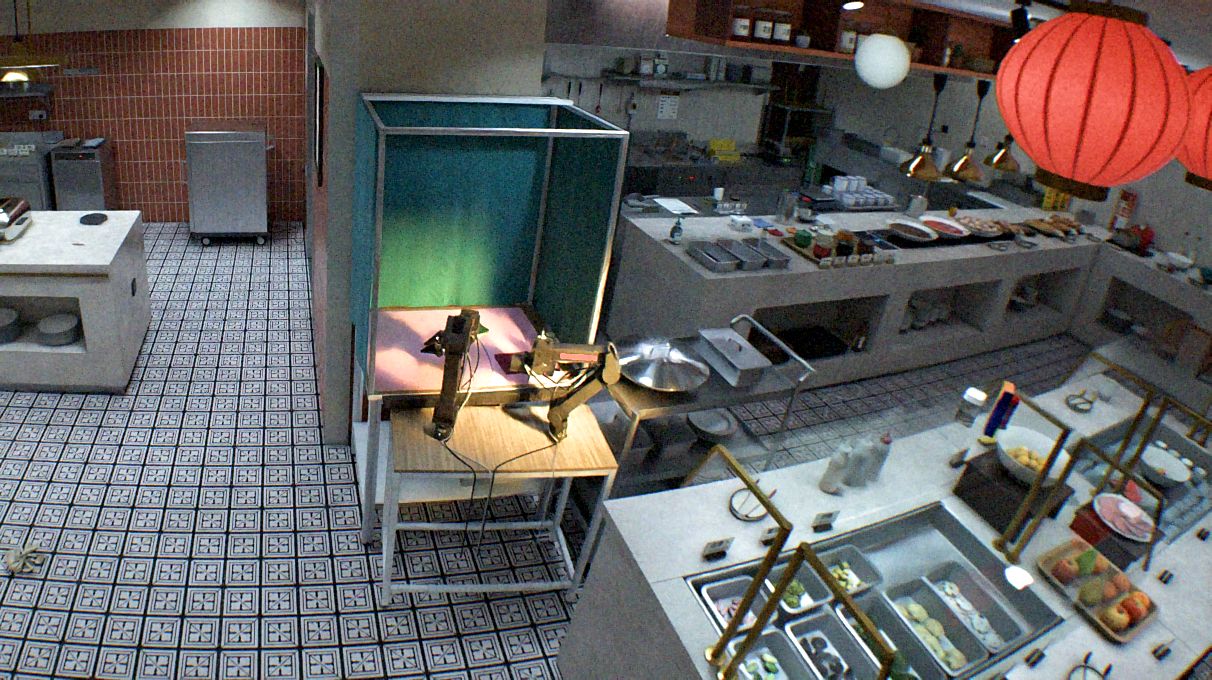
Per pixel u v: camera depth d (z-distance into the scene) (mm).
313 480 3006
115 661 1991
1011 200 4758
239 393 3683
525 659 2037
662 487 2592
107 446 3163
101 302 3388
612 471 2021
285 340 4268
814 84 7972
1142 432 1618
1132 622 857
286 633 2170
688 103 6318
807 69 7889
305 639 2146
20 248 3475
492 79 2703
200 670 1991
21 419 3309
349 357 3093
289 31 5793
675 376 2177
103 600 2250
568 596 2249
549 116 2726
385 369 2482
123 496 2828
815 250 3352
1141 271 3094
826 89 7615
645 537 1559
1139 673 747
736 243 3475
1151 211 3374
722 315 3224
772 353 3412
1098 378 1913
